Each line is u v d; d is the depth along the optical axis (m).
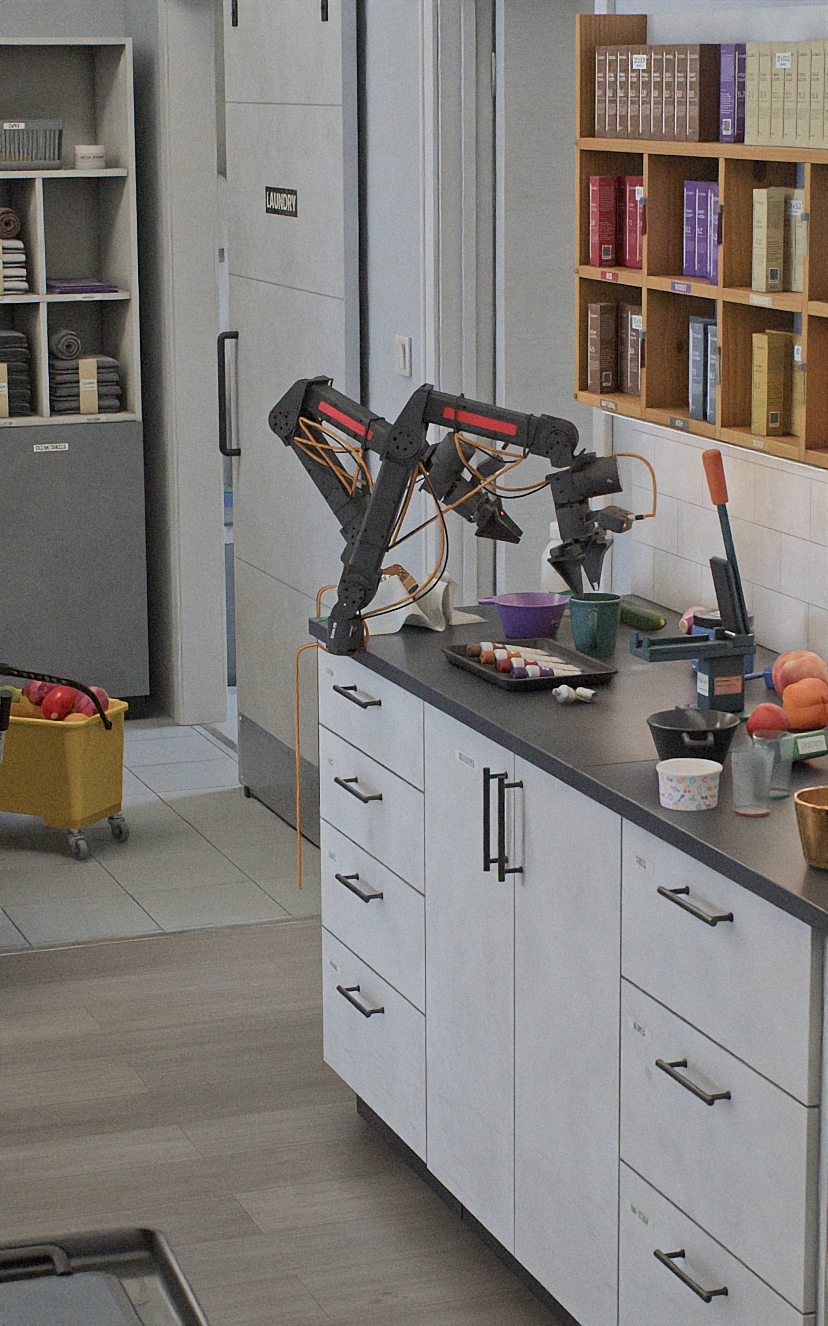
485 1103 4.467
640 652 4.235
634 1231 3.945
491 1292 4.517
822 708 4.155
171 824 7.334
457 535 6.269
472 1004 4.490
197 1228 4.774
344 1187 4.945
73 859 7.014
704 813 3.740
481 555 6.297
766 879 3.443
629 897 3.878
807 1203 3.448
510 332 6.179
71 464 8.262
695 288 4.659
